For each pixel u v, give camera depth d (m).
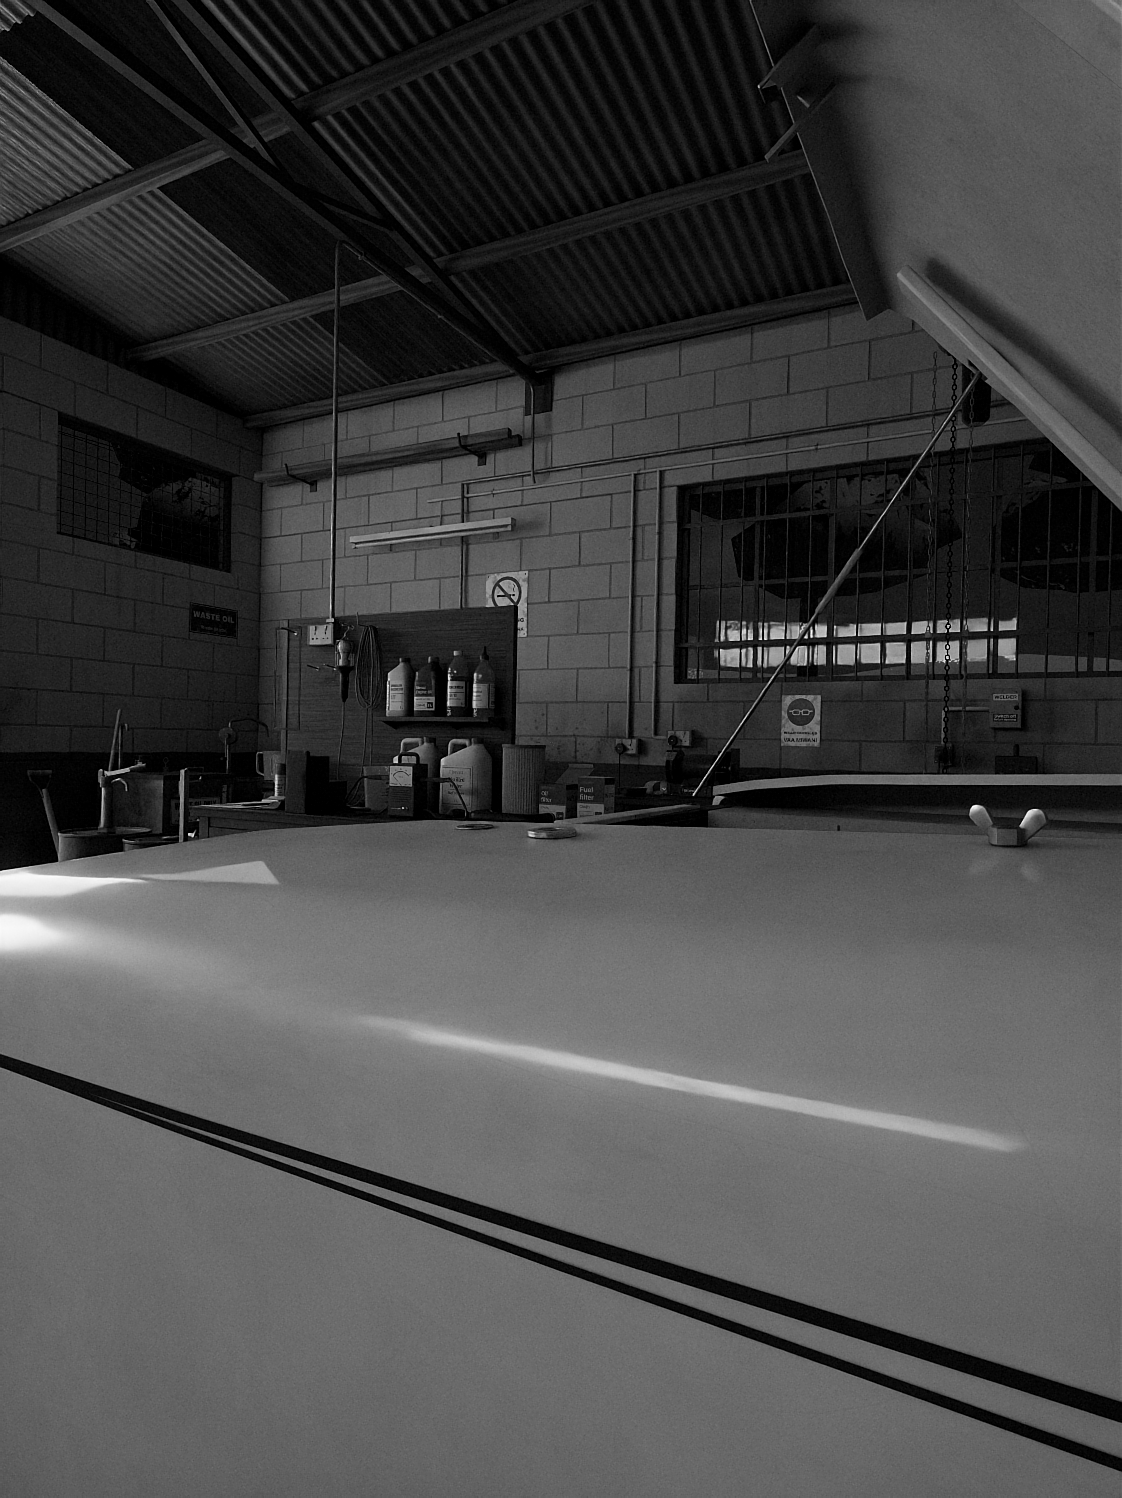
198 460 5.834
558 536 5.169
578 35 3.132
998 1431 0.165
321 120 3.600
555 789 3.065
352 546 5.723
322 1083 0.249
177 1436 0.270
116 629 5.334
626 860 0.346
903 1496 0.172
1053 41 0.757
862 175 1.241
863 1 0.921
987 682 4.095
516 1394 0.213
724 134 3.474
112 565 5.299
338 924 0.275
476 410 5.445
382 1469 0.232
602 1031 0.214
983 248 1.187
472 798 3.218
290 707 3.845
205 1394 0.265
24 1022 0.321
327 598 6.017
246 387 5.775
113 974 0.301
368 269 4.509
